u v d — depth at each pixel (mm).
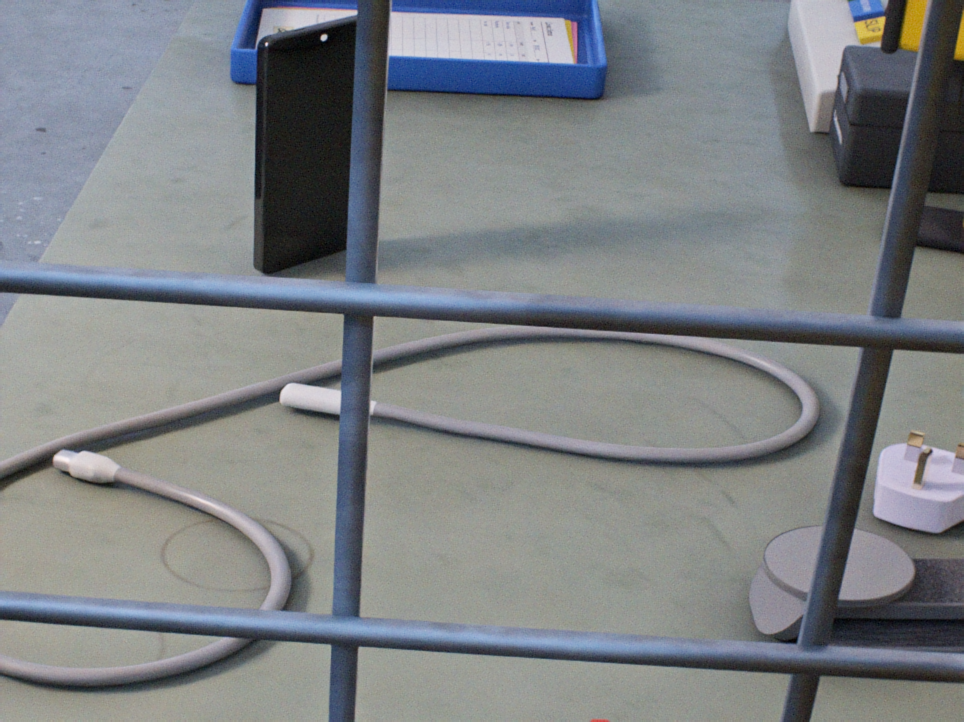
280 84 1130
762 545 971
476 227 1270
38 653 869
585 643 241
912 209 210
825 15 1549
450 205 1297
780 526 986
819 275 1233
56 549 939
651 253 1249
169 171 1323
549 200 1311
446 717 845
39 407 1051
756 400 1094
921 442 992
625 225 1283
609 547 963
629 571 946
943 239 1270
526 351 1130
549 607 918
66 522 959
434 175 1337
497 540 964
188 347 1116
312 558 943
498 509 988
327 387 1084
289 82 1134
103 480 985
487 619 908
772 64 1557
